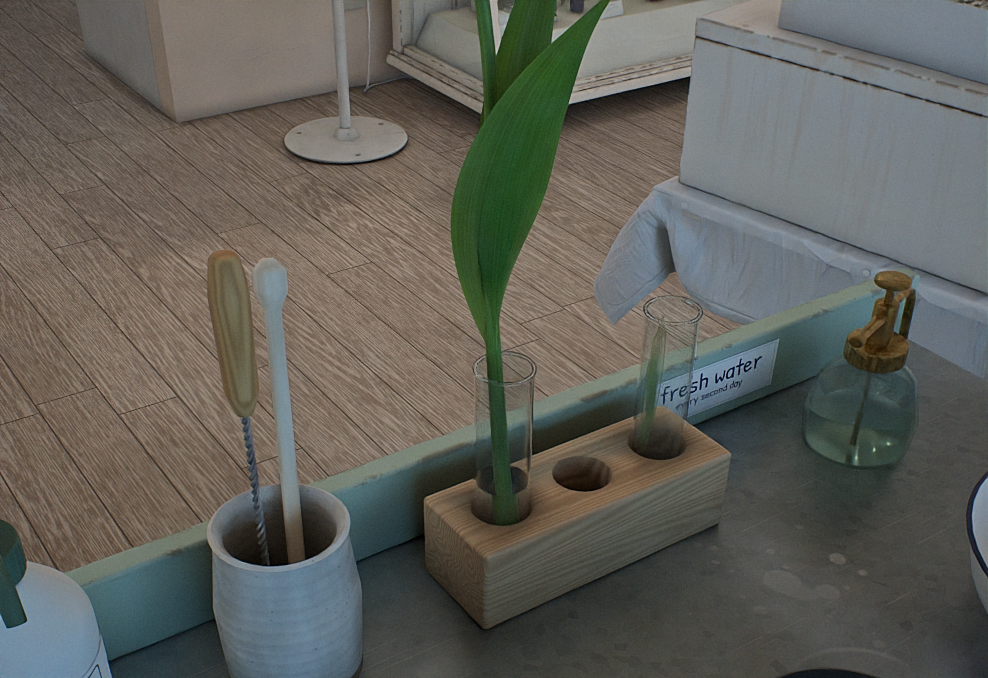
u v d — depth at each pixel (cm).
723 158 125.8
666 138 316.3
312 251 261.4
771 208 124.3
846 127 114.3
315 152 302.3
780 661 66.1
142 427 207.2
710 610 69.3
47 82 344.7
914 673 65.5
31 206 278.0
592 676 65.0
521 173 55.1
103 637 64.1
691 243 130.3
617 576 71.5
